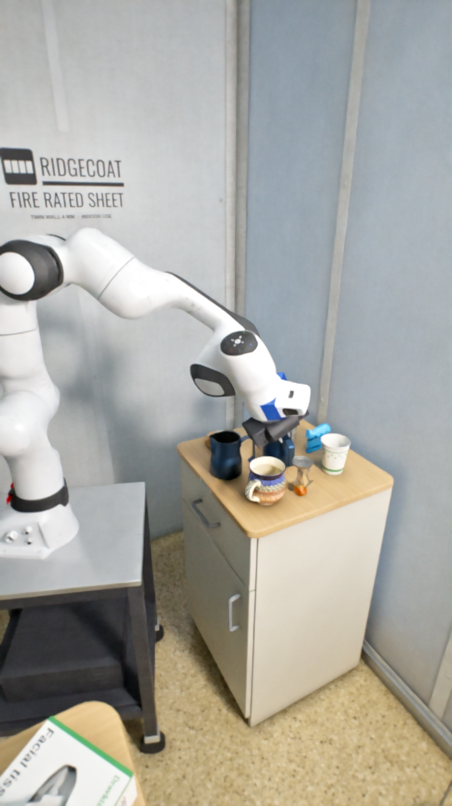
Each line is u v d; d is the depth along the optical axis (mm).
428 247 975
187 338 1737
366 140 1062
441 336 990
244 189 1554
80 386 1599
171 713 1328
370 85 1022
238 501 1057
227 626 1235
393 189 1024
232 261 1704
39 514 1007
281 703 1308
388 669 1374
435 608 1164
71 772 458
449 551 1087
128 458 1808
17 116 1228
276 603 1108
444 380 1005
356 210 1132
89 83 1280
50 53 1212
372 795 1140
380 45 979
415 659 1269
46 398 964
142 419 1773
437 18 860
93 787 434
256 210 1523
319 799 1133
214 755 1226
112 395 1672
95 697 1160
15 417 853
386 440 1201
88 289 804
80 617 1270
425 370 1046
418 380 1069
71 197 1364
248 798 1136
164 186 1486
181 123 1439
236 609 1145
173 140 1447
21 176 1283
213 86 1443
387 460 1212
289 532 1027
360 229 1133
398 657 1332
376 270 1115
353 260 1175
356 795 1140
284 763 1207
